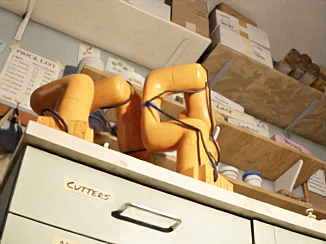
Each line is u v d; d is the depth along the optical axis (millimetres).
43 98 1169
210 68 2266
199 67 1379
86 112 1109
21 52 1995
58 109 1088
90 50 2209
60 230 814
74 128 992
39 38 2103
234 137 2020
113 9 2096
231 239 979
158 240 895
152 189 968
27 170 859
